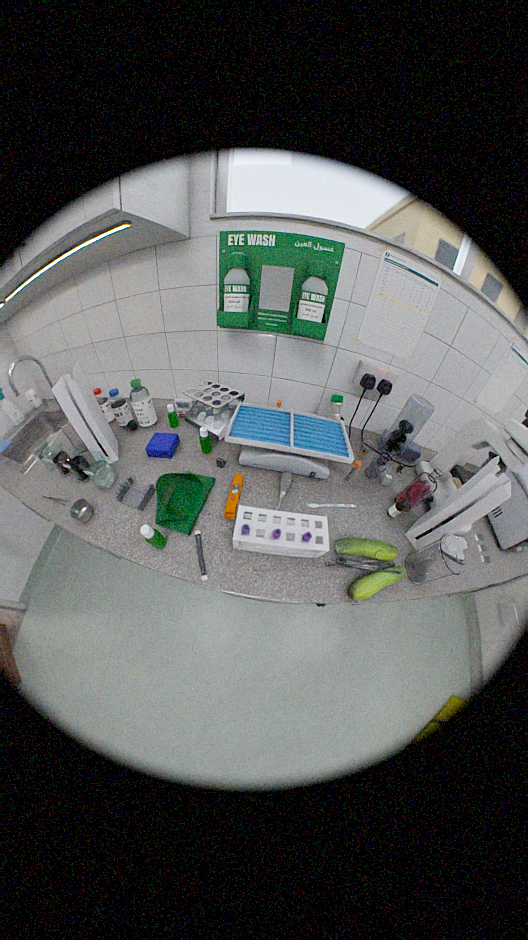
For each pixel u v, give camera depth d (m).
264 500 0.463
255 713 0.559
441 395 0.476
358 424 0.686
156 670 0.679
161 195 0.131
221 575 0.344
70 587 0.884
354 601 0.308
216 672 0.720
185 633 0.856
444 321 0.299
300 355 0.536
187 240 0.291
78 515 0.382
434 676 0.525
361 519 0.436
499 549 0.331
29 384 0.696
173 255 0.325
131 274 0.360
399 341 0.405
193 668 0.722
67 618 0.741
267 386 0.648
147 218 0.149
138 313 0.470
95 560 1.054
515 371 0.255
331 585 0.334
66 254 0.155
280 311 0.435
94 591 0.914
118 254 0.288
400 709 0.441
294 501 0.465
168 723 0.465
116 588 0.963
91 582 0.948
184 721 0.490
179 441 0.576
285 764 0.312
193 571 0.344
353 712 0.507
